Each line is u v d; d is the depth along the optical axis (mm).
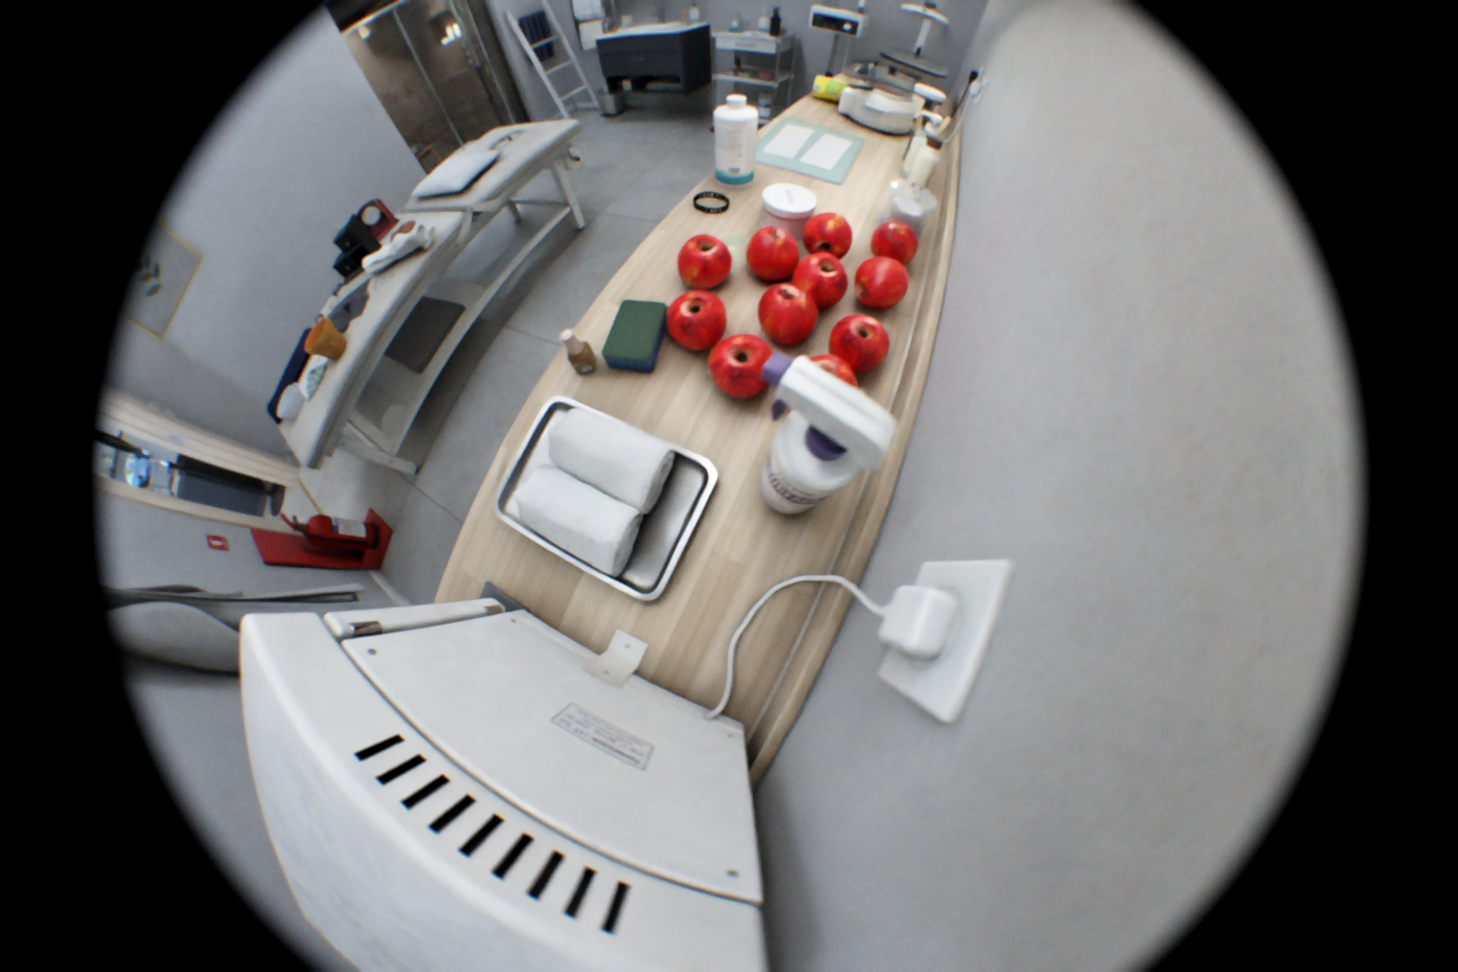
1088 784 50
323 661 101
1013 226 233
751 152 449
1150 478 75
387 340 900
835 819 160
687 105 1882
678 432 426
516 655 257
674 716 295
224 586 343
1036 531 135
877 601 283
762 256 420
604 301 466
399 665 149
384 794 69
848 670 268
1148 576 66
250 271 540
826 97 624
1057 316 154
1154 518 69
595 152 1789
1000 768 88
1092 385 117
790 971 77
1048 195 167
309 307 1088
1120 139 65
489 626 276
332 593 655
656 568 391
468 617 274
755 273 454
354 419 1146
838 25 805
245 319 648
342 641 127
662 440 403
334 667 105
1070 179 132
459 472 1314
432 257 870
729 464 419
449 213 882
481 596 375
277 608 426
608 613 384
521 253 1327
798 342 433
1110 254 102
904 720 165
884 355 396
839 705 249
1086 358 124
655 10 1002
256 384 892
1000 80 280
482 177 917
